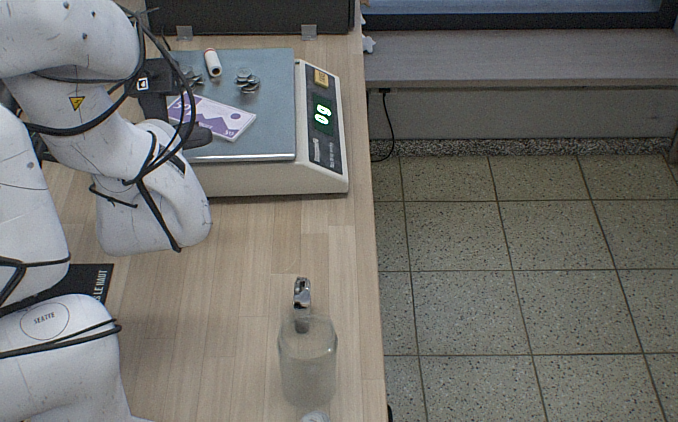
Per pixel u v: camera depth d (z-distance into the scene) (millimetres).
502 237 2567
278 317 1171
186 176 979
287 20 1676
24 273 716
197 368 1109
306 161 1300
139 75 872
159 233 1002
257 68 1442
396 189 2727
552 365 2222
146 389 1085
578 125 2773
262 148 1285
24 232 718
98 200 1011
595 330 2306
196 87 1402
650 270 2467
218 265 1243
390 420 1194
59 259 749
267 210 1328
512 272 2463
